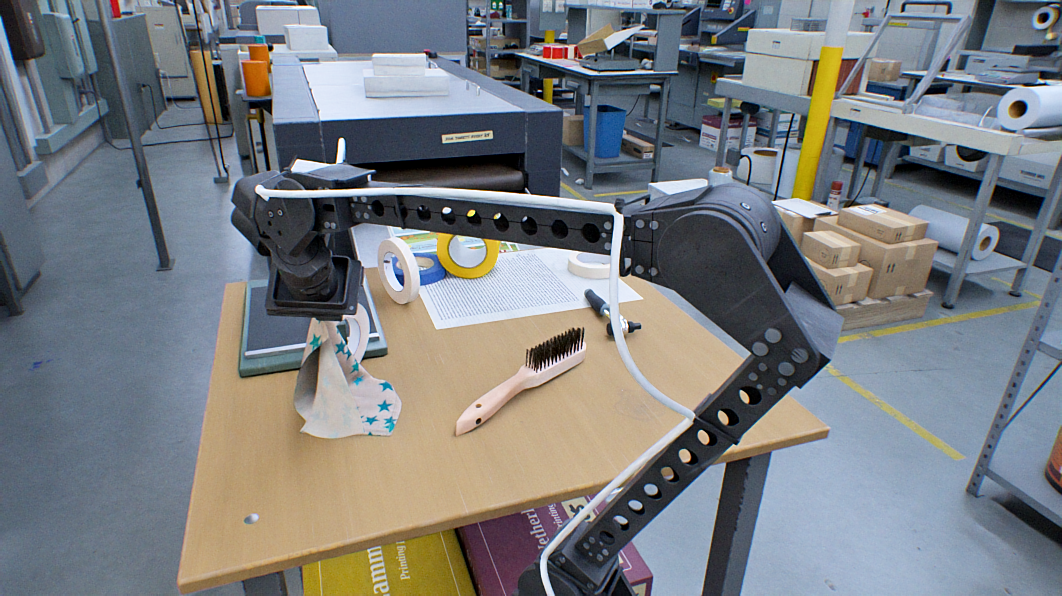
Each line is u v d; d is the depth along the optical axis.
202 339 2.966
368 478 0.808
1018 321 3.226
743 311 0.419
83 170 5.588
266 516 0.749
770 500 2.072
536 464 0.835
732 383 0.471
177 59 8.685
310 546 0.709
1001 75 4.683
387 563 1.241
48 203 4.748
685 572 1.812
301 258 0.677
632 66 5.035
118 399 2.533
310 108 2.012
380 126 1.897
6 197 3.220
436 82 2.263
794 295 0.455
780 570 1.823
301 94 2.266
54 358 2.803
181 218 4.487
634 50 10.317
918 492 2.115
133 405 2.498
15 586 1.750
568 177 5.589
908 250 3.045
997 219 4.672
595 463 0.838
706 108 6.960
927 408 2.542
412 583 1.200
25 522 1.956
